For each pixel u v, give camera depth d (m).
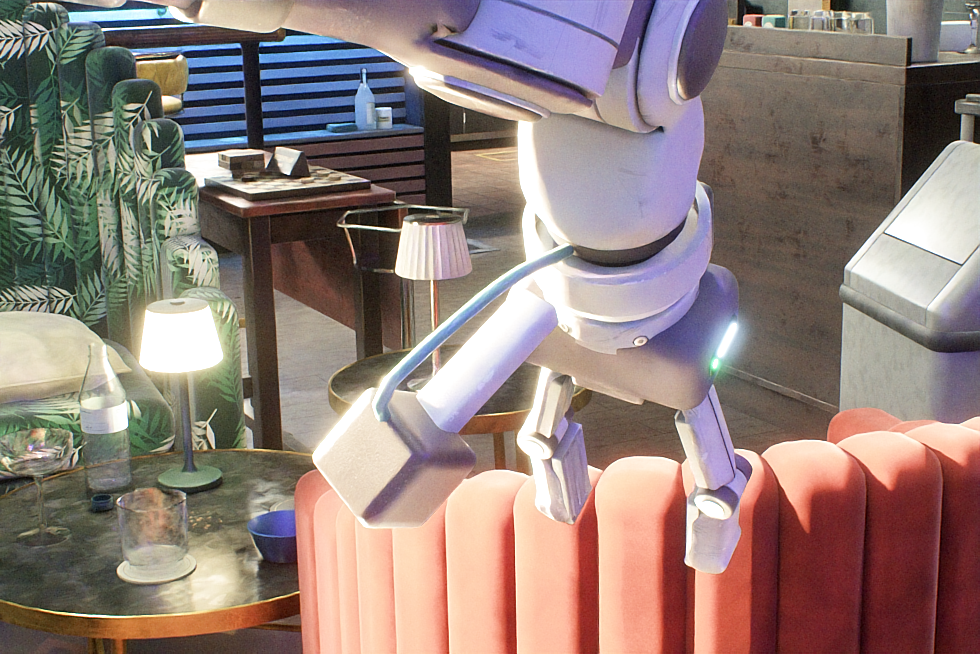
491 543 1.288
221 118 6.096
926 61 3.300
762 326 3.761
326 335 4.775
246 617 1.804
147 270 2.866
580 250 0.370
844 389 2.517
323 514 1.583
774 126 3.616
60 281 2.979
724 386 3.968
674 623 1.255
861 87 3.339
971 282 2.173
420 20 0.270
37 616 1.804
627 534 1.238
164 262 2.733
